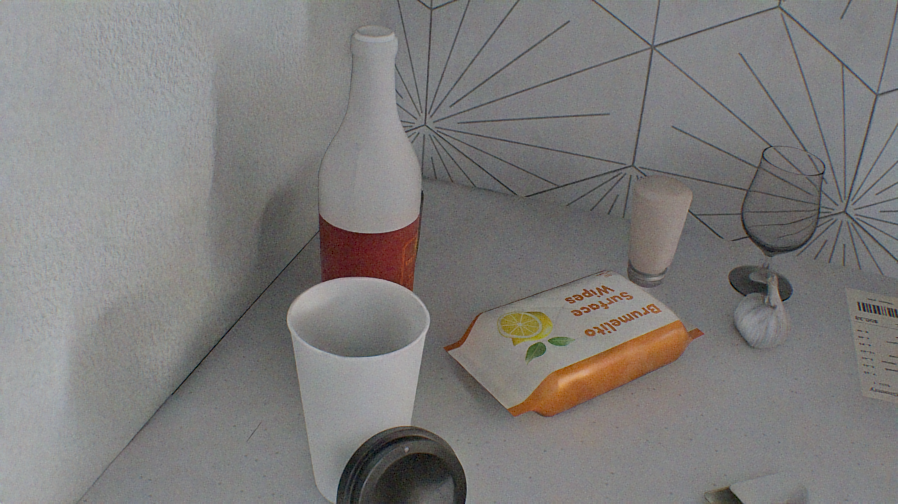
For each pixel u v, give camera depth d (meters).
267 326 0.810
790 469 0.683
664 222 0.846
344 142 0.681
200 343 0.758
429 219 0.992
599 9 0.909
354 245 0.704
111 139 0.574
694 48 0.897
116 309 0.623
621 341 0.738
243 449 0.675
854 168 0.899
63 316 0.562
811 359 0.809
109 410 0.637
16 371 0.523
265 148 0.798
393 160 0.681
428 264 0.914
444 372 0.771
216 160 0.718
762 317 0.799
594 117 0.970
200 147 0.689
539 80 0.970
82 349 0.590
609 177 1.000
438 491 0.591
